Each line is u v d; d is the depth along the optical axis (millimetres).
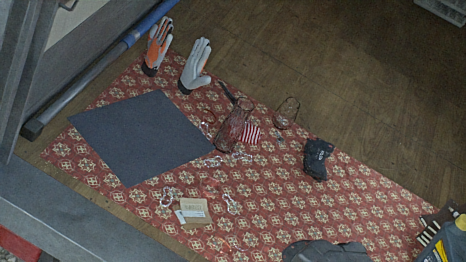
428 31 3938
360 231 2508
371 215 2595
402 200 2733
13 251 2119
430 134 3165
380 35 3673
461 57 3864
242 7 3323
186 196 2298
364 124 3014
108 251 2025
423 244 2587
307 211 2474
